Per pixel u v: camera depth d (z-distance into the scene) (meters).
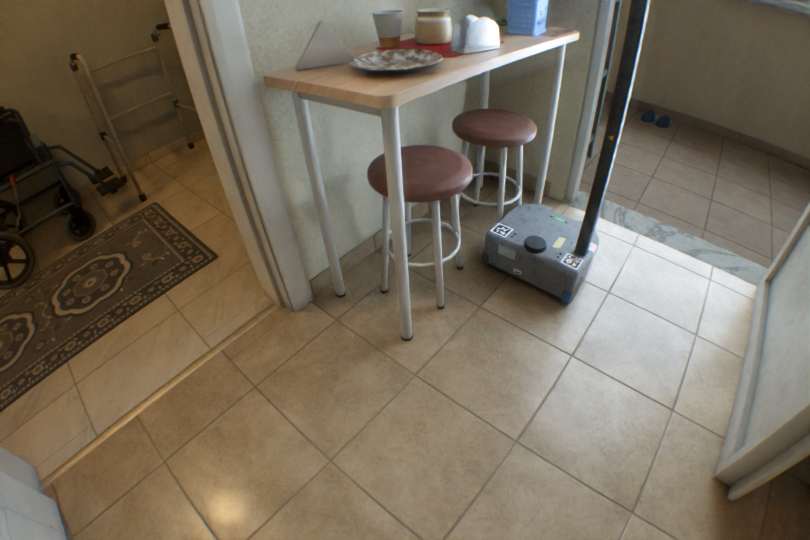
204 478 0.885
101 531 0.760
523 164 1.745
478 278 1.379
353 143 1.192
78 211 1.639
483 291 1.331
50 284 1.482
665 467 0.836
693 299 1.238
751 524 0.690
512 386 1.056
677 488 0.792
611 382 1.036
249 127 0.883
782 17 1.642
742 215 1.606
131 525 0.781
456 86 1.466
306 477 0.893
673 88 2.371
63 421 0.988
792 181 1.863
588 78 1.334
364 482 0.882
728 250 1.421
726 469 0.745
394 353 1.163
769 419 0.699
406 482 0.878
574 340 1.155
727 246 1.441
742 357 1.041
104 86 1.909
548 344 1.152
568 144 1.538
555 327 1.198
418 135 1.422
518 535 0.768
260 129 0.908
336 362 1.148
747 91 2.030
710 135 2.323
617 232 1.537
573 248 1.228
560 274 1.183
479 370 1.103
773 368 0.814
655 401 0.976
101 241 1.703
